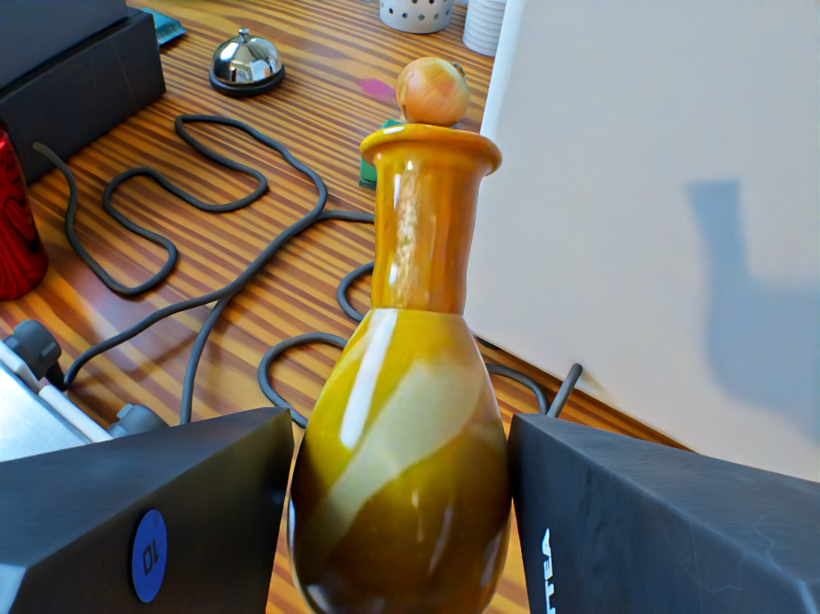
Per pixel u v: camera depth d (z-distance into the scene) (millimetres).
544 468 91
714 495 51
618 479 60
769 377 298
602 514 64
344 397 107
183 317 445
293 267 485
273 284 472
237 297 461
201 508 61
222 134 585
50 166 526
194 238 495
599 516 65
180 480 55
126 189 526
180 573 54
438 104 564
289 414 117
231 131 589
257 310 455
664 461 68
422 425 101
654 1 210
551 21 239
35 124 487
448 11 745
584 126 265
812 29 183
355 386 106
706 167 245
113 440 70
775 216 240
